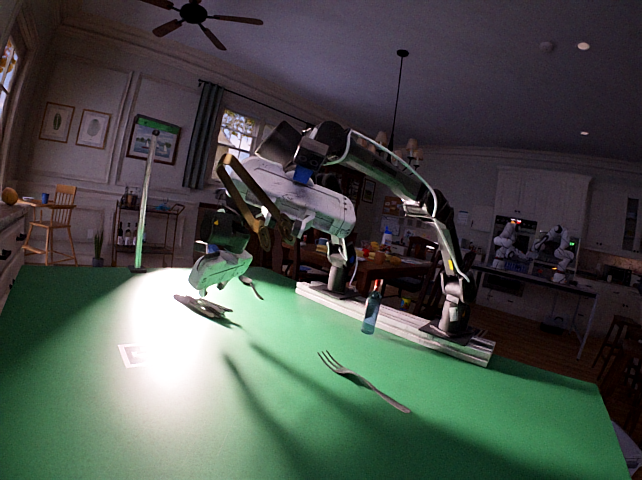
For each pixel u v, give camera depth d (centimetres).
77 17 204.2
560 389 48.5
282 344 62.1
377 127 544.0
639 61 127.0
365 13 214.3
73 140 253.5
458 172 561.5
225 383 42.9
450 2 171.6
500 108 326.8
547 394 46.9
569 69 189.8
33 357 30.3
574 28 138.9
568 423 35.5
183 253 387.7
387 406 43.6
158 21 241.7
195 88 350.2
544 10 138.0
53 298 51.1
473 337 71.7
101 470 18.9
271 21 246.1
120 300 63.1
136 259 88.9
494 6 157.9
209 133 373.9
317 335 70.6
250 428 33.6
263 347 58.9
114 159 295.9
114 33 246.2
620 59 139.2
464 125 424.3
